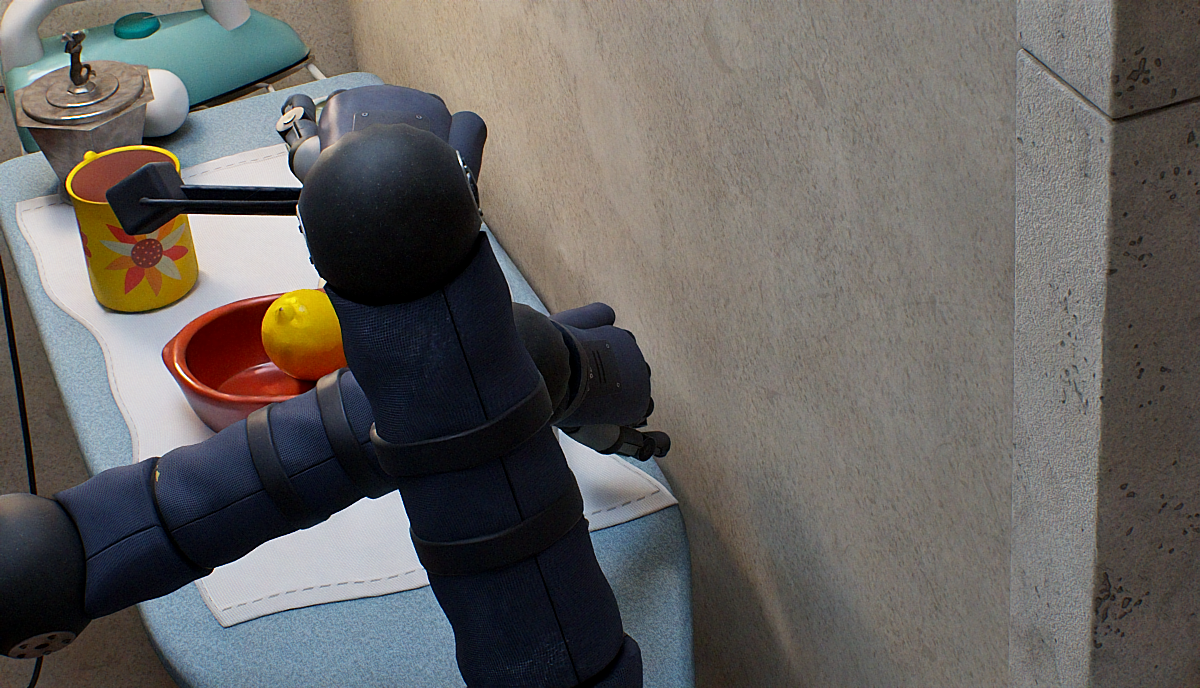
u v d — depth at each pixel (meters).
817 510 1.433
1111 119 0.968
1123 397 1.039
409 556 1.579
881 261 1.238
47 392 2.410
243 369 1.769
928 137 1.142
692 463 1.650
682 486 1.687
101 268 1.837
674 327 1.606
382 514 1.619
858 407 1.324
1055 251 1.041
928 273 1.185
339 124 1.101
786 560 1.513
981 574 1.222
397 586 1.553
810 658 1.520
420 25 2.063
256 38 2.182
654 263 1.610
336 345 1.713
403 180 0.947
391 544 1.590
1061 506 1.103
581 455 1.655
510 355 0.982
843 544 1.406
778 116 1.321
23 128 2.099
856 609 1.414
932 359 1.209
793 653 1.550
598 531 1.586
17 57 2.104
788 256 1.365
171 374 1.696
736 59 1.359
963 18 1.072
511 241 1.963
